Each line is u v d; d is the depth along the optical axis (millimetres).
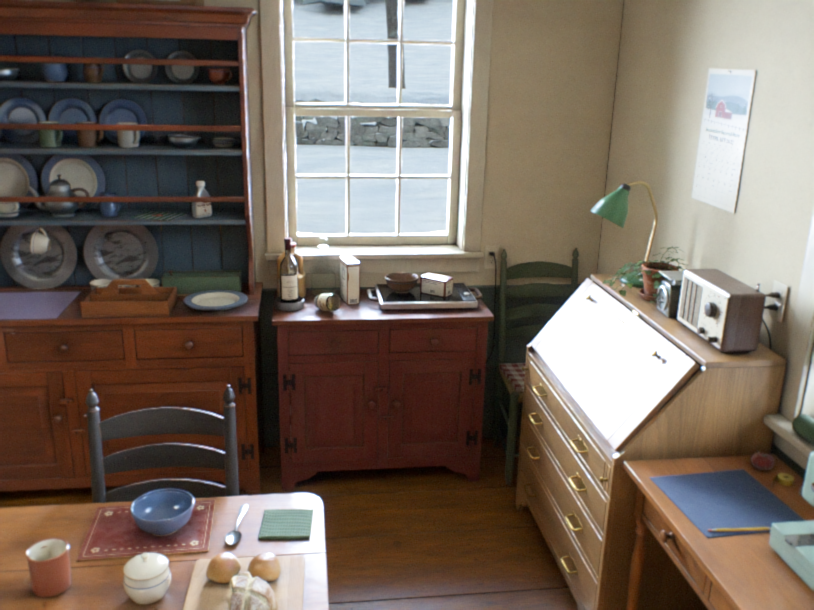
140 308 3158
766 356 2343
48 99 3311
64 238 3473
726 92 2673
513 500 3524
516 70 3545
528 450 3258
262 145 3501
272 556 1754
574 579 2722
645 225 3339
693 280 2493
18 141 3305
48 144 3187
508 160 3667
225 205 3543
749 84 2535
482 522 3354
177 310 3258
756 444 2399
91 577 1777
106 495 2168
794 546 1822
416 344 3424
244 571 1775
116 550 1867
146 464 2192
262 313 3735
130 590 1670
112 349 3206
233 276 3457
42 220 3221
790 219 2345
